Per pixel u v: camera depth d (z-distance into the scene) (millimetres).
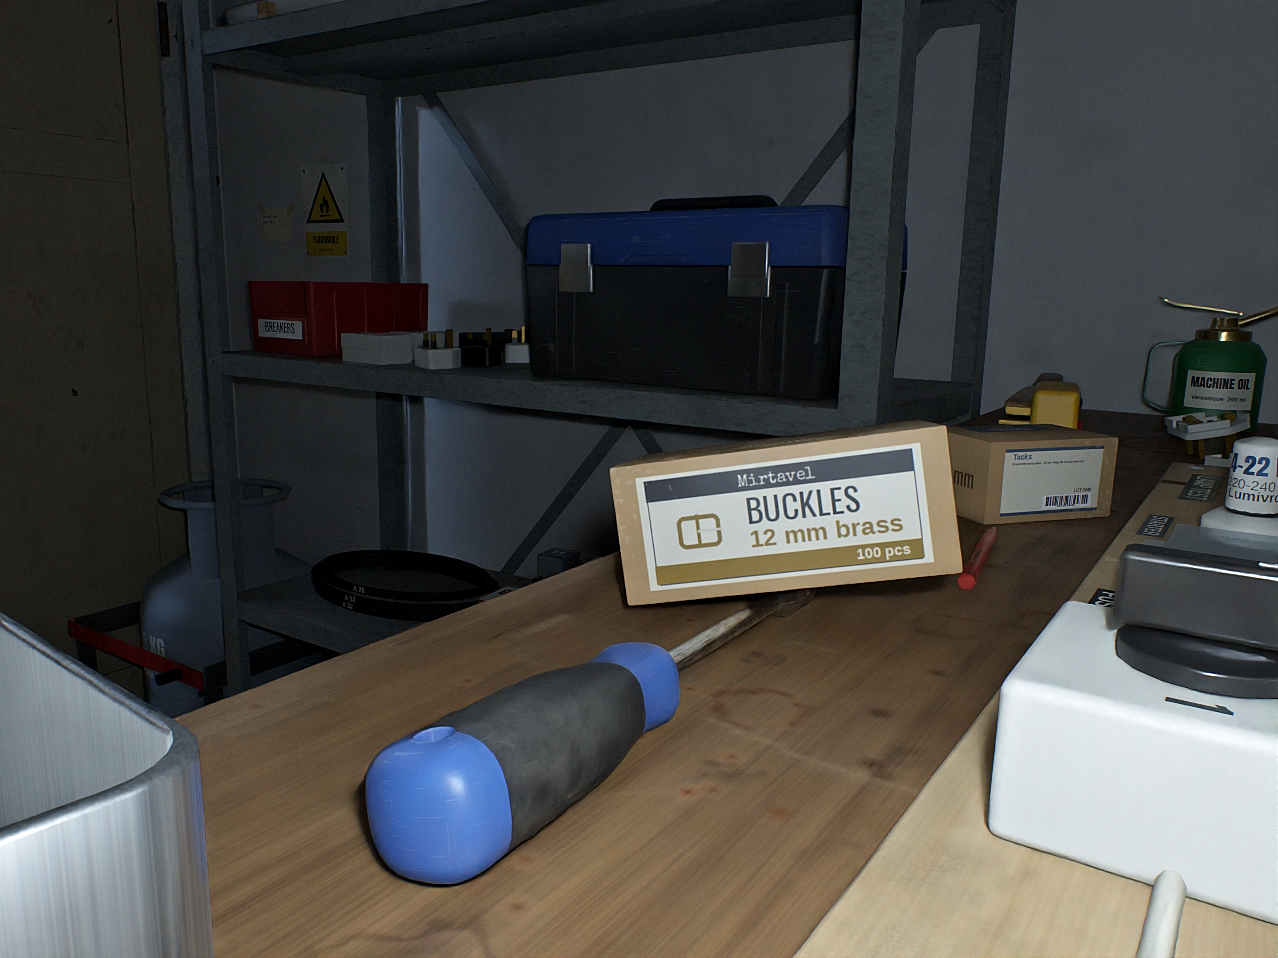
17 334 1626
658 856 220
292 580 1532
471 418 1615
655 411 976
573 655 337
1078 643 209
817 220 890
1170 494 532
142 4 1724
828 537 347
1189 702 179
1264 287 980
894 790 251
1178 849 176
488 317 1560
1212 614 191
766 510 350
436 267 1607
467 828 196
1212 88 979
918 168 1151
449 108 1539
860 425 853
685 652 303
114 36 1695
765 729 284
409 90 1545
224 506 1413
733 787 251
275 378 1306
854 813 239
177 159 1810
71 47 1639
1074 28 1039
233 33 1246
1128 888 180
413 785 197
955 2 1076
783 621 375
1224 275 998
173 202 1814
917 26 810
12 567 1665
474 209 1542
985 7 1060
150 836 112
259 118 1797
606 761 239
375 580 1540
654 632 361
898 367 1201
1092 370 1080
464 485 1648
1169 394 1042
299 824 230
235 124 1838
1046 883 181
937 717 294
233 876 210
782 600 370
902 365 1198
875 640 357
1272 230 969
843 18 1147
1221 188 988
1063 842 187
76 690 141
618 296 1032
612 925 196
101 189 1709
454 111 1534
